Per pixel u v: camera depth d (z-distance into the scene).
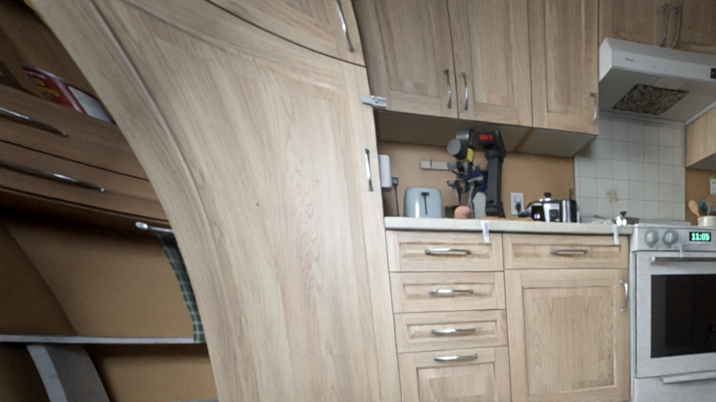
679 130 2.604
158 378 1.907
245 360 1.490
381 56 1.736
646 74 2.023
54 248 1.802
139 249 1.843
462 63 1.838
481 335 1.768
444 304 1.692
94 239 1.817
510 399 1.844
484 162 2.241
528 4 1.904
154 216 1.592
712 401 2.174
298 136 1.453
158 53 1.361
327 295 1.545
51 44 1.764
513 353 1.819
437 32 1.794
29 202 1.625
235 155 1.409
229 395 1.483
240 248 1.438
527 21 1.910
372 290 1.594
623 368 2.020
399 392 1.679
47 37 1.763
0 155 1.527
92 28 1.337
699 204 2.727
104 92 1.342
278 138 1.437
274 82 1.425
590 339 1.939
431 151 2.144
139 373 1.890
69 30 1.330
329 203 1.507
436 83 1.821
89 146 1.553
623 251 1.934
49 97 1.663
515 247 1.765
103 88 1.341
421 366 1.695
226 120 1.398
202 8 1.379
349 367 1.605
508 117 1.935
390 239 1.591
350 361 1.603
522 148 2.240
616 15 2.052
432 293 1.668
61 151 1.544
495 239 1.726
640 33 2.107
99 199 1.564
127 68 1.348
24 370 1.684
